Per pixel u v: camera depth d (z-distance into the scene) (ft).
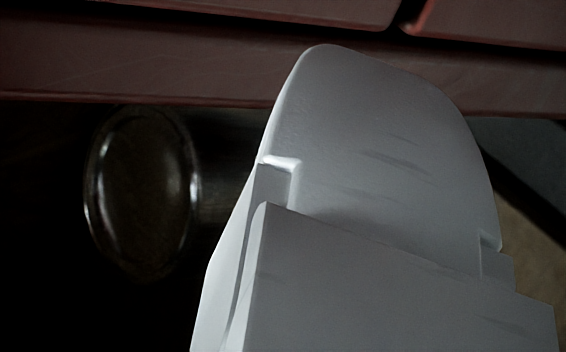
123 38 0.645
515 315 0.322
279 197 0.354
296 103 0.395
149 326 2.879
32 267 3.226
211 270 0.377
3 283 3.194
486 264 0.368
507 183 3.126
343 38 0.767
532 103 0.948
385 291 0.308
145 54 0.662
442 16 0.797
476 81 0.881
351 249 0.317
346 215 0.350
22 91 0.625
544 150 2.169
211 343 0.321
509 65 0.897
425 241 0.355
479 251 0.367
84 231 3.058
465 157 0.408
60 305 3.137
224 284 0.337
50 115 2.941
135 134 2.317
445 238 0.361
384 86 0.431
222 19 0.698
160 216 2.264
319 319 0.291
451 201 0.378
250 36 0.709
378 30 0.768
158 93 0.686
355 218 0.350
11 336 3.340
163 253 2.263
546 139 2.165
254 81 0.731
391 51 0.800
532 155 2.187
